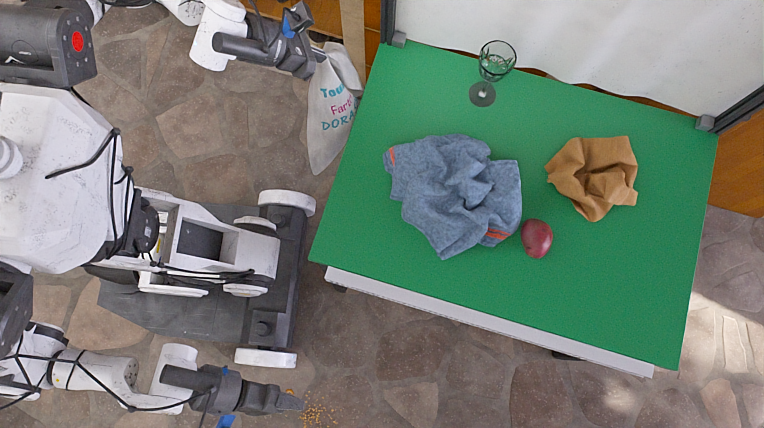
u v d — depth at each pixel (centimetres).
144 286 164.6
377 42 169.5
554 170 130.3
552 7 113.2
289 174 208.1
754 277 200.7
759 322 197.3
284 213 182.8
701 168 131.4
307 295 197.9
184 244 128.4
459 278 125.0
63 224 80.9
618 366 121.2
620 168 127.6
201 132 211.6
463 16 124.4
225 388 105.3
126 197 99.1
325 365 192.6
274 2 185.5
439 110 134.2
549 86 135.9
